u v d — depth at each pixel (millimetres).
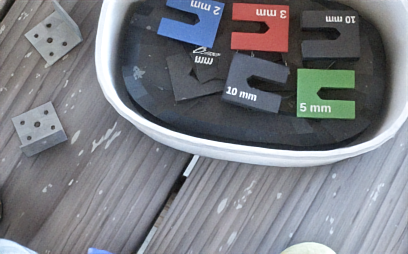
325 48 772
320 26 776
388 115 789
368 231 806
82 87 835
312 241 803
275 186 815
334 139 783
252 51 786
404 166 820
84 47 844
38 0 854
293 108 775
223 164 819
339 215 809
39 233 803
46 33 845
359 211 810
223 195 813
